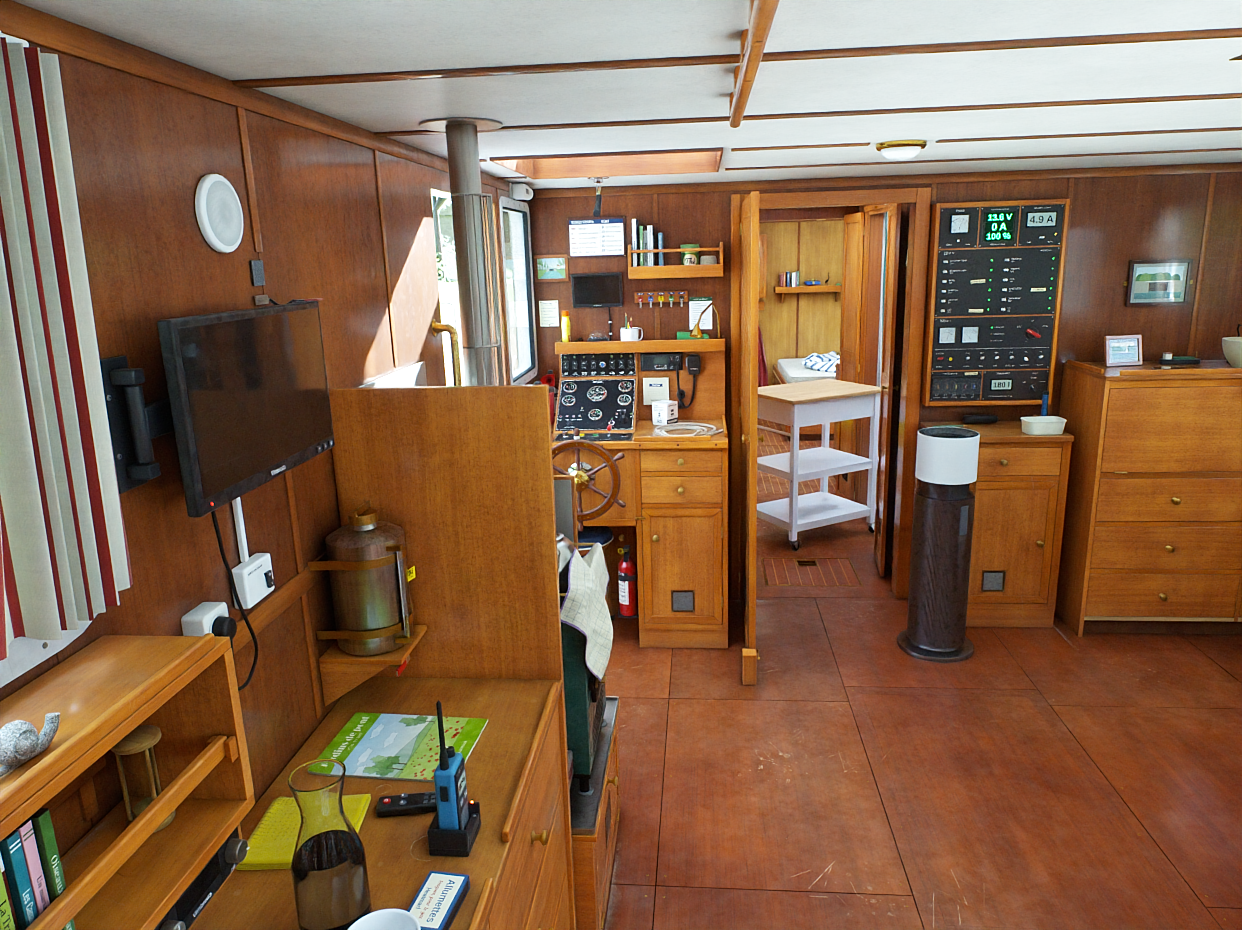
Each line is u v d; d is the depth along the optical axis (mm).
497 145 2342
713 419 3950
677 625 3733
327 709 1770
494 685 1860
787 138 2383
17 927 795
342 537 1693
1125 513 3600
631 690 3409
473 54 1288
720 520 3598
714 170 3208
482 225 1959
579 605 2000
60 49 1036
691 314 3969
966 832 2527
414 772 1545
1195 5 1139
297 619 1642
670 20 1133
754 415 3219
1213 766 2805
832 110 1920
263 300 1498
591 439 3588
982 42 1303
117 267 1143
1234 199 3651
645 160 3221
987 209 3680
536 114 1850
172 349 1123
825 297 8734
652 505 3609
